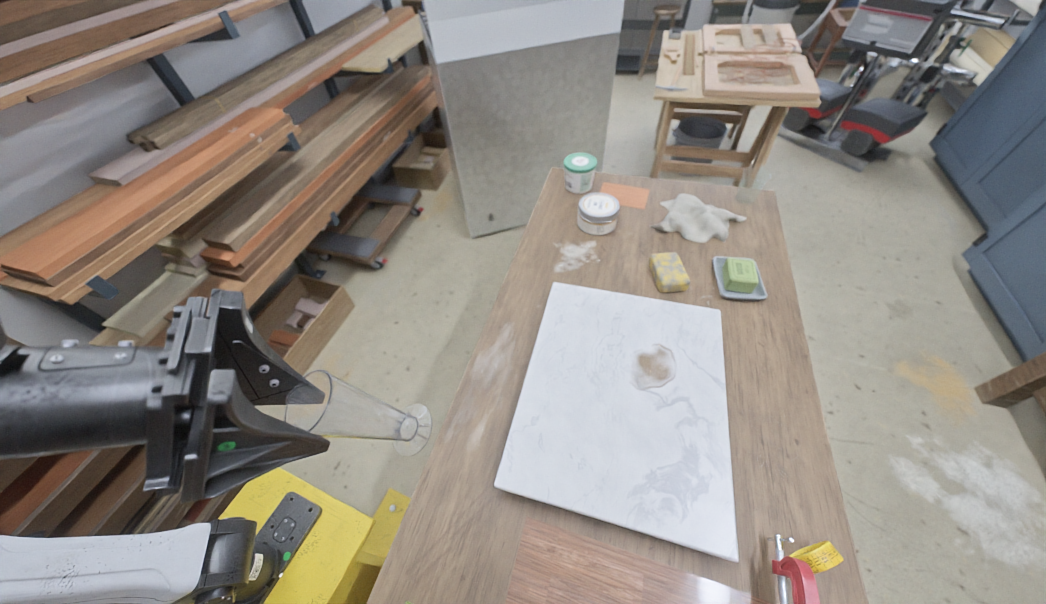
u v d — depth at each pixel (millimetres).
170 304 1274
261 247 1354
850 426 1358
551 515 595
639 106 3045
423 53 2646
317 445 287
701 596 518
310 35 1781
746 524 568
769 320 793
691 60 2017
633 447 611
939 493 1215
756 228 973
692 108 2548
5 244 993
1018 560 1101
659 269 862
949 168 2091
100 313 1292
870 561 1119
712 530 532
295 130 1391
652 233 990
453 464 656
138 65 1269
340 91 2099
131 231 997
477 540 581
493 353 793
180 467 239
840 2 2897
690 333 739
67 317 1219
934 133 2475
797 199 2169
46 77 875
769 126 1842
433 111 2963
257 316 1694
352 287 1986
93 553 371
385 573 563
